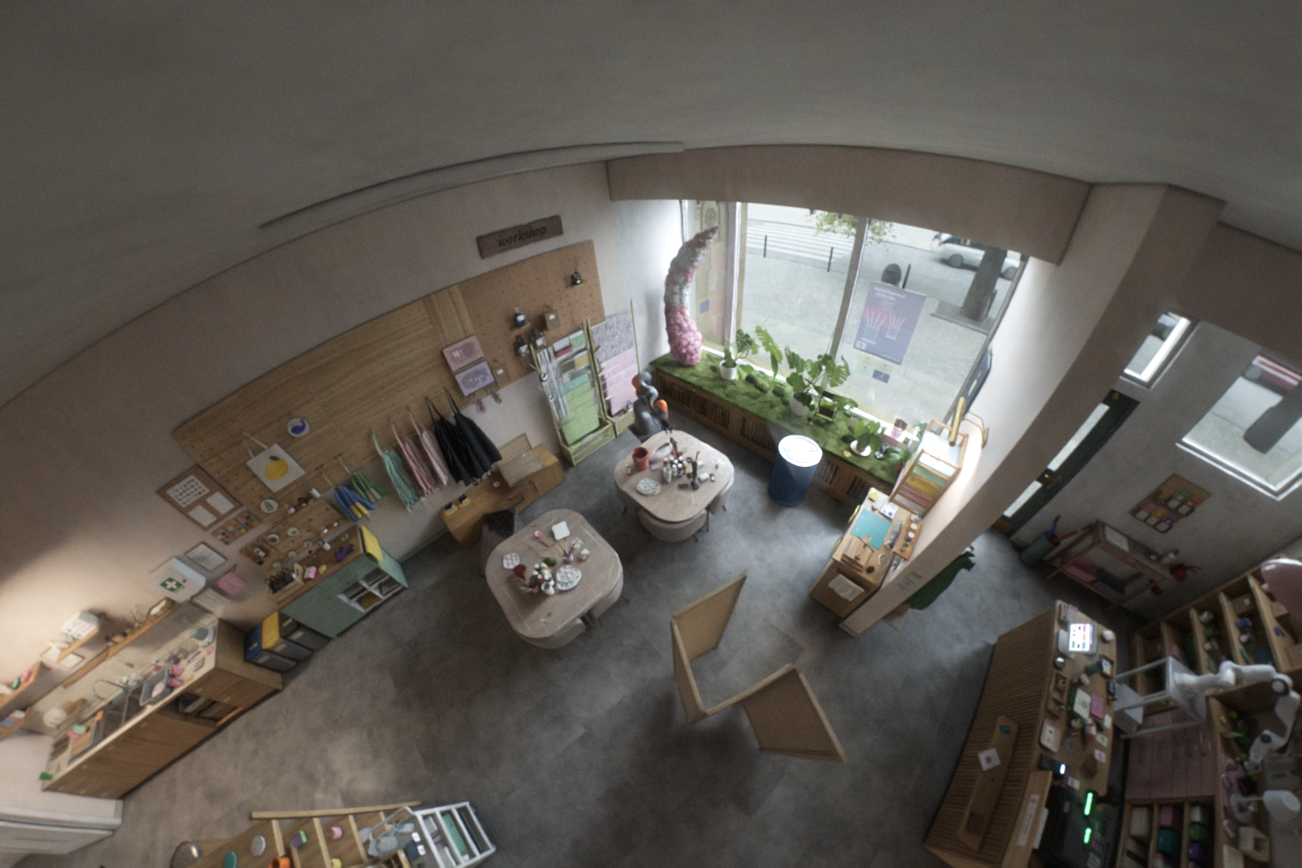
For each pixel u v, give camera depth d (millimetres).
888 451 3398
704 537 3645
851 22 199
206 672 1729
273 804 1557
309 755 1955
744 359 5169
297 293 1957
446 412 3312
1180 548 1390
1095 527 2036
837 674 2393
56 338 403
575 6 184
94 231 164
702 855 1555
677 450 3666
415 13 142
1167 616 1374
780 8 193
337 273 2110
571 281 3658
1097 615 1985
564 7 183
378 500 3154
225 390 1800
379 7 122
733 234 3915
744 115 807
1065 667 1313
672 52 310
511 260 3109
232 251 934
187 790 1388
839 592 2463
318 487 2605
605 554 2812
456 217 2560
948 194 1427
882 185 1678
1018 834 778
